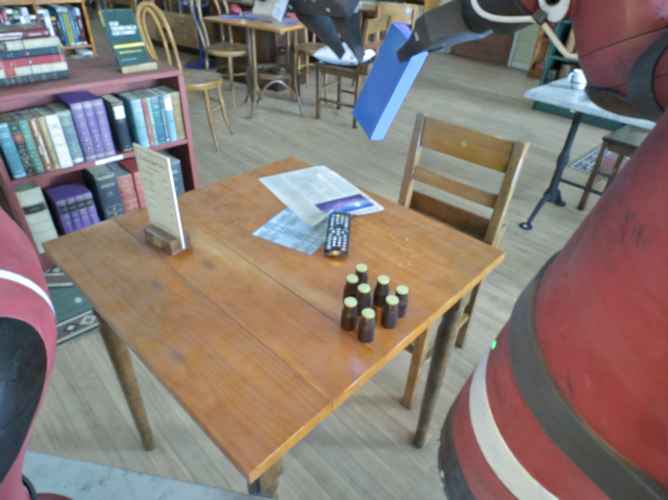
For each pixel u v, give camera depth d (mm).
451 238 1023
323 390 663
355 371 695
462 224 1625
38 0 3595
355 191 1191
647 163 124
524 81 5326
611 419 141
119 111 1945
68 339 1695
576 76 2224
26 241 496
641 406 129
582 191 2944
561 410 157
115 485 616
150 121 2055
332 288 858
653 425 129
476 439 238
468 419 246
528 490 206
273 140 3441
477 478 249
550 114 4298
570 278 152
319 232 1017
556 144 3639
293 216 1070
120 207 2147
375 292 808
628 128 2608
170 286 842
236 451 579
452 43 568
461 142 1443
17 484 403
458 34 533
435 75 5377
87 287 829
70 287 1935
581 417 153
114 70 1981
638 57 361
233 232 1004
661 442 130
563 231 2513
